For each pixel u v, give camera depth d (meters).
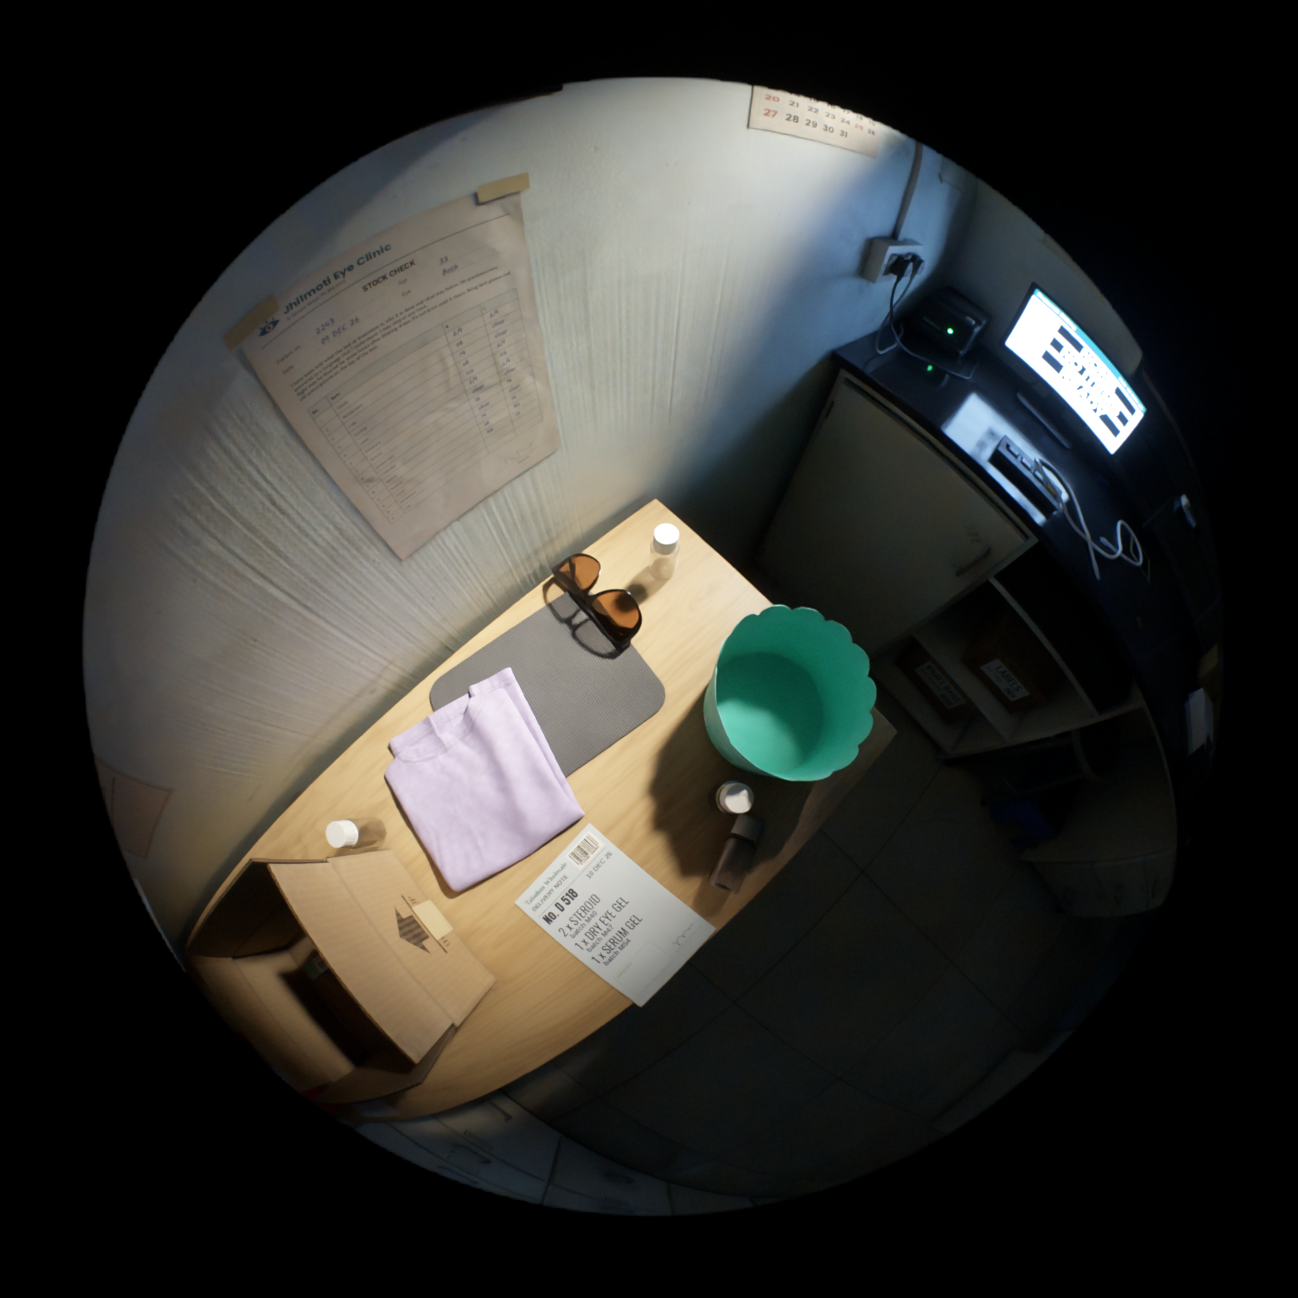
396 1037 0.218
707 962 1.166
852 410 0.795
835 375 0.820
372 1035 0.377
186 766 0.294
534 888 0.480
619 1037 1.066
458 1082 0.370
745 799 0.440
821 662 0.542
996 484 0.627
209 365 0.125
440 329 0.251
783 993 1.128
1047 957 1.085
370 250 0.159
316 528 0.297
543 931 0.463
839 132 0.203
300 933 0.420
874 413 0.758
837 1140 0.837
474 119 0.090
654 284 0.347
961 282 0.718
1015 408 0.719
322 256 0.135
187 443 0.148
